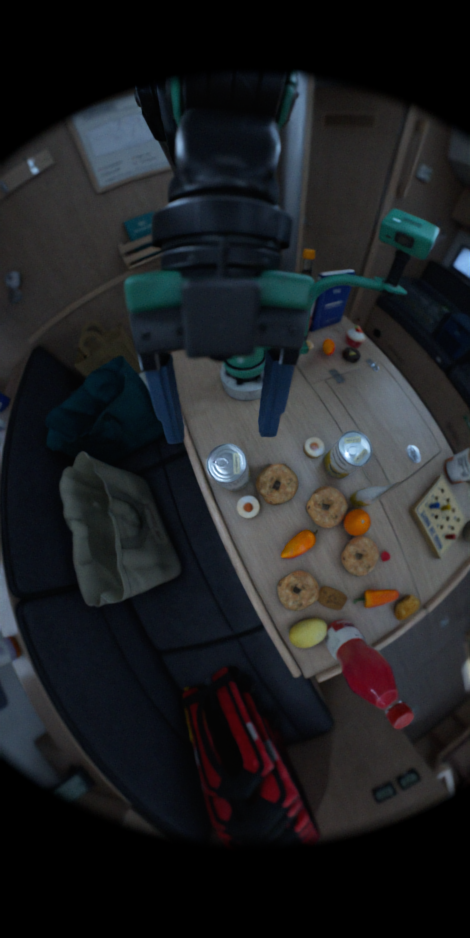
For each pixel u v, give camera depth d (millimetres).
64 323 580
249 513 435
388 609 353
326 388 546
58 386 676
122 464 782
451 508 395
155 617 580
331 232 819
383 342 1437
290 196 399
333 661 321
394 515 428
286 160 251
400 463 468
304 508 449
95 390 604
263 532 438
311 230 887
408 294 981
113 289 594
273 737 286
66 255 342
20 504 359
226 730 319
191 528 692
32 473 442
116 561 543
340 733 334
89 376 555
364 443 378
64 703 148
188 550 668
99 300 600
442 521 387
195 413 538
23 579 272
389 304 1142
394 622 338
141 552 458
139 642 519
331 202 614
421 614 321
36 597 286
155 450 801
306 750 299
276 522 443
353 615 360
